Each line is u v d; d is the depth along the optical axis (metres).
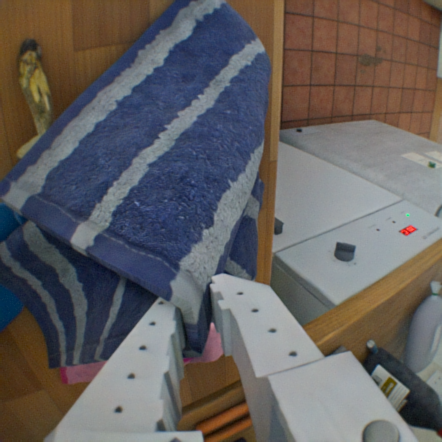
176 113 0.139
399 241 0.671
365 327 0.508
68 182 0.112
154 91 0.143
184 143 0.130
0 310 0.171
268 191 0.258
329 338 0.446
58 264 0.168
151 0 0.145
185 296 0.092
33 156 0.117
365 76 1.532
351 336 0.491
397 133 1.440
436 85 1.947
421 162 1.106
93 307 0.175
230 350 0.101
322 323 0.465
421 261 0.586
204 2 0.149
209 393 0.346
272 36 0.196
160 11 0.152
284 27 1.168
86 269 0.174
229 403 0.381
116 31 0.145
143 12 0.147
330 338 0.448
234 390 0.375
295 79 1.320
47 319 0.186
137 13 0.146
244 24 0.160
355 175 0.966
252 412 0.079
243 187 0.132
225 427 0.403
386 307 0.524
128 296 0.158
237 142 0.138
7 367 0.192
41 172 0.113
